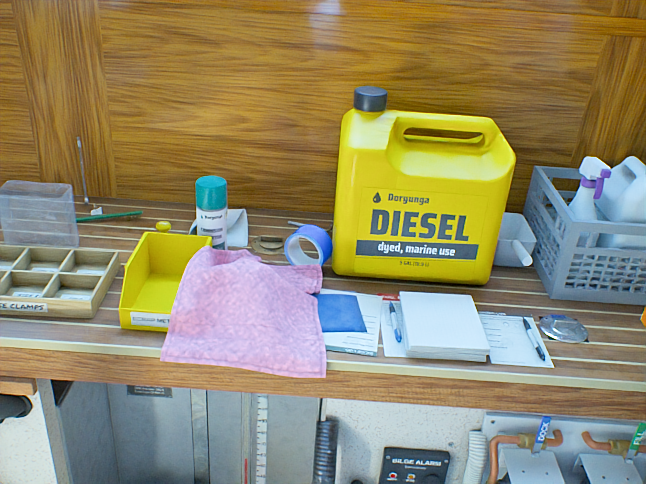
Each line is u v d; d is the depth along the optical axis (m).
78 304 1.204
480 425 1.224
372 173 1.266
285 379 1.178
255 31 1.463
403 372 1.161
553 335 1.263
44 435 1.273
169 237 1.328
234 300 1.201
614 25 1.425
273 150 1.602
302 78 1.512
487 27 1.443
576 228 1.303
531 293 1.401
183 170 1.636
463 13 1.423
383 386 1.179
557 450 1.233
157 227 1.465
